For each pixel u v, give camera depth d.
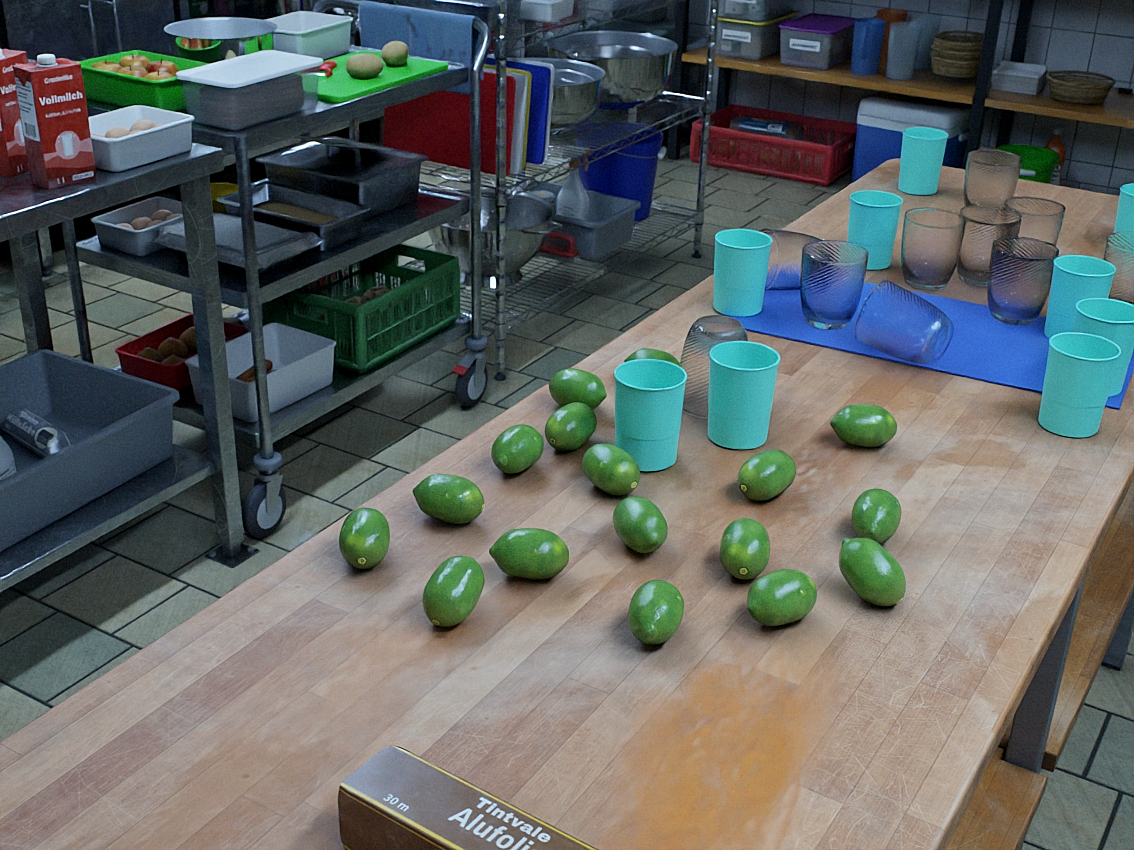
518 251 3.712
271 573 1.242
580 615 1.194
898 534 1.329
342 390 3.046
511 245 3.687
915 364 1.684
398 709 1.074
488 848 0.863
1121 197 2.042
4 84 2.232
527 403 1.568
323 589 1.221
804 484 1.413
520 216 3.959
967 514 1.366
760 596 1.160
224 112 2.632
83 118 2.237
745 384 1.436
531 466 1.434
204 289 2.558
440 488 1.302
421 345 3.272
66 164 2.240
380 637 1.158
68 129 2.223
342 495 3.086
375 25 3.319
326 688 1.095
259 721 1.057
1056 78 4.904
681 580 1.247
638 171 4.256
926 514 1.364
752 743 1.048
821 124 5.605
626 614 1.197
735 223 4.866
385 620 1.181
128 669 1.111
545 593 1.223
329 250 2.955
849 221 1.983
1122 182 5.148
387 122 3.619
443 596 1.149
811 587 1.175
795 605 1.161
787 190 5.235
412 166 3.227
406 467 3.205
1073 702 1.822
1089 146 5.162
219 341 2.626
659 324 1.787
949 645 1.168
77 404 2.859
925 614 1.208
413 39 3.269
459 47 3.212
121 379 2.764
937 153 2.286
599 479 1.363
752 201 5.101
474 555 1.277
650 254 4.556
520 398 3.551
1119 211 2.050
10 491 2.400
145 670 1.111
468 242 3.671
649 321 1.795
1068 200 2.315
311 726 1.053
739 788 1.003
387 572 1.248
